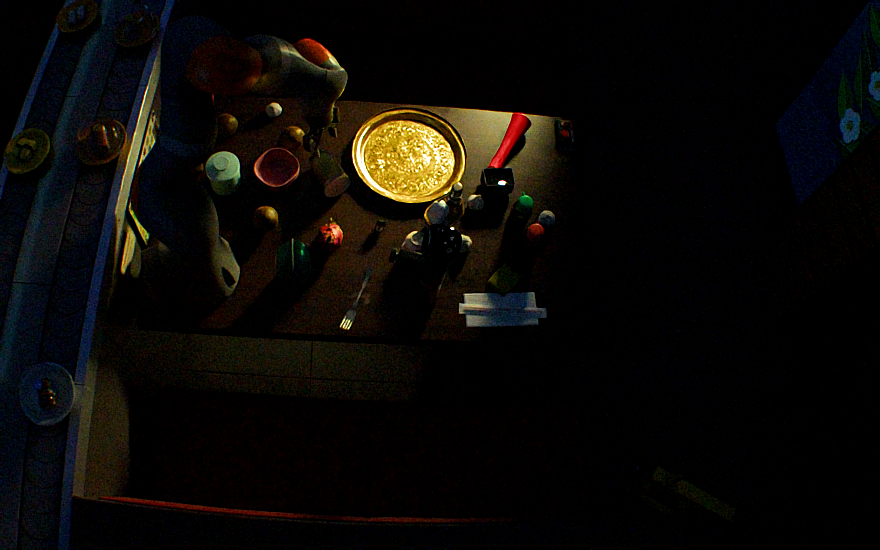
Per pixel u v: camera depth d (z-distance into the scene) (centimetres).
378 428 210.0
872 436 228.0
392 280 200.6
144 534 131.9
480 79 272.9
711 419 272.3
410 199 210.6
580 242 213.8
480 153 223.2
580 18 361.4
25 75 230.6
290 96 258.6
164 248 172.5
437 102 265.3
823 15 405.6
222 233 200.2
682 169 325.5
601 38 356.7
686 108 343.6
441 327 196.4
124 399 178.7
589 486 255.1
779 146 332.9
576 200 220.2
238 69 132.2
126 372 180.8
